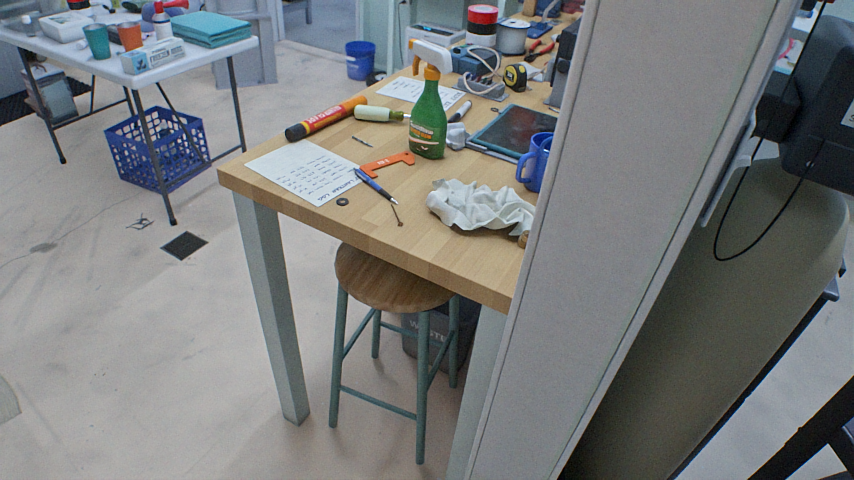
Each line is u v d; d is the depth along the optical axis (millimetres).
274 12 4016
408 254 776
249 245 1026
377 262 1123
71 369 1528
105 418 1412
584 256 493
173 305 1791
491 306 746
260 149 984
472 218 841
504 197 880
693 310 771
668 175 407
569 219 479
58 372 1512
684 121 377
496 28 1498
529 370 628
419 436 1314
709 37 337
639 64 372
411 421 1516
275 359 1273
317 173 928
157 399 1484
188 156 2580
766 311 693
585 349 560
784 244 640
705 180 393
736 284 696
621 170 426
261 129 2908
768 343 737
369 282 1071
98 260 1935
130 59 1593
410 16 3369
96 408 1433
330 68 3765
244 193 914
